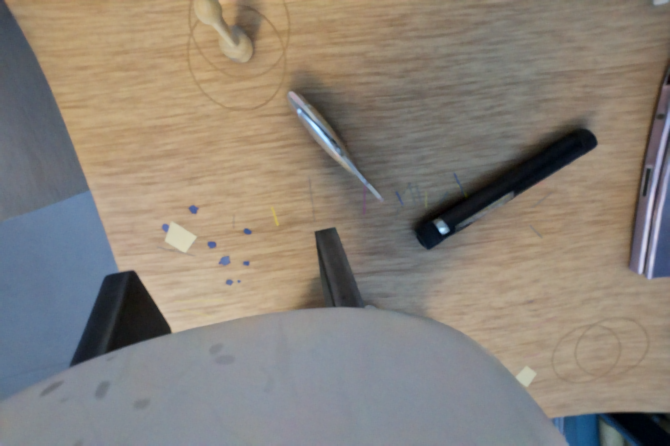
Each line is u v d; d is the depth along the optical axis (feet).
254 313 1.081
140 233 0.975
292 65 0.890
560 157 0.962
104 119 0.884
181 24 0.841
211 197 0.965
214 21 0.540
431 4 0.883
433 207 1.039
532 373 1.257
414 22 0.890
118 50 0.844
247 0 0.841
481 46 0.923
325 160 0.966
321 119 0.862
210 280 1.035
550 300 1.176
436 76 0.933
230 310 1.070
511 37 0.924
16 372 3.708
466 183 1.028
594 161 1.048
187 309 1.055
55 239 3.359
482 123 0.981
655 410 1.343
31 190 0.957
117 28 0.832
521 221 1.081
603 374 1.287
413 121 0.960
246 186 0.966
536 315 1.188
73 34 0.828
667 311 1.228
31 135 0.994
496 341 1.203
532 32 0.926
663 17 0.953
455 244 1.082
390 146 0.974
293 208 0.997
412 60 0.915
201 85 0.883
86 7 0.816
